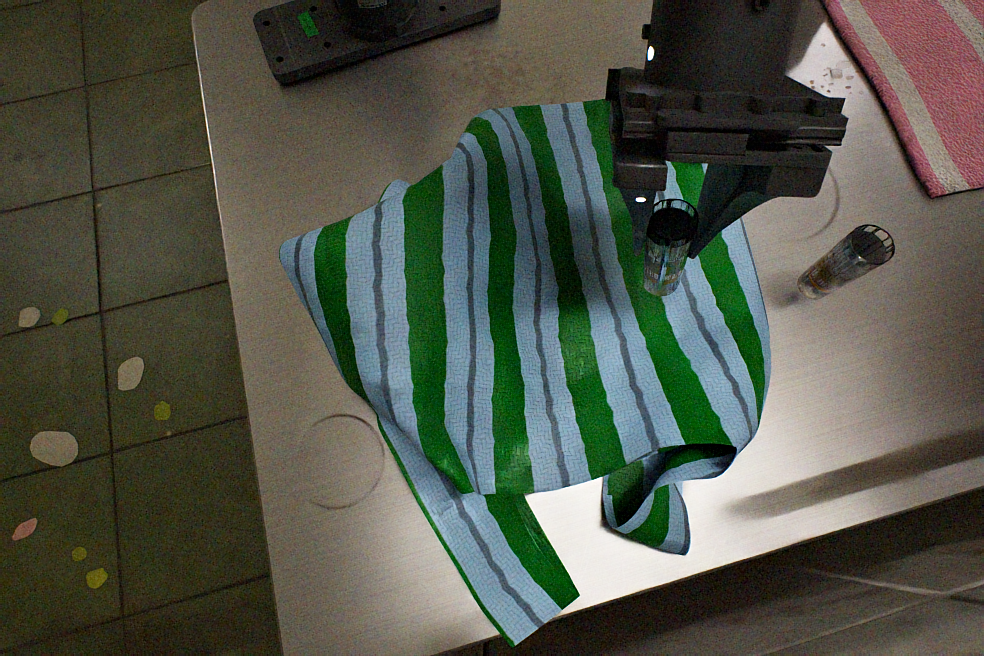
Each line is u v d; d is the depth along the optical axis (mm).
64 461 1097
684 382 351
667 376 358
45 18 1436
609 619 444
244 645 1001
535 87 467
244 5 495
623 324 388
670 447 327
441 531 356
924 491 368
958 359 395
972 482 370
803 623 314
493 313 358
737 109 219
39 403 1134
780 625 321
